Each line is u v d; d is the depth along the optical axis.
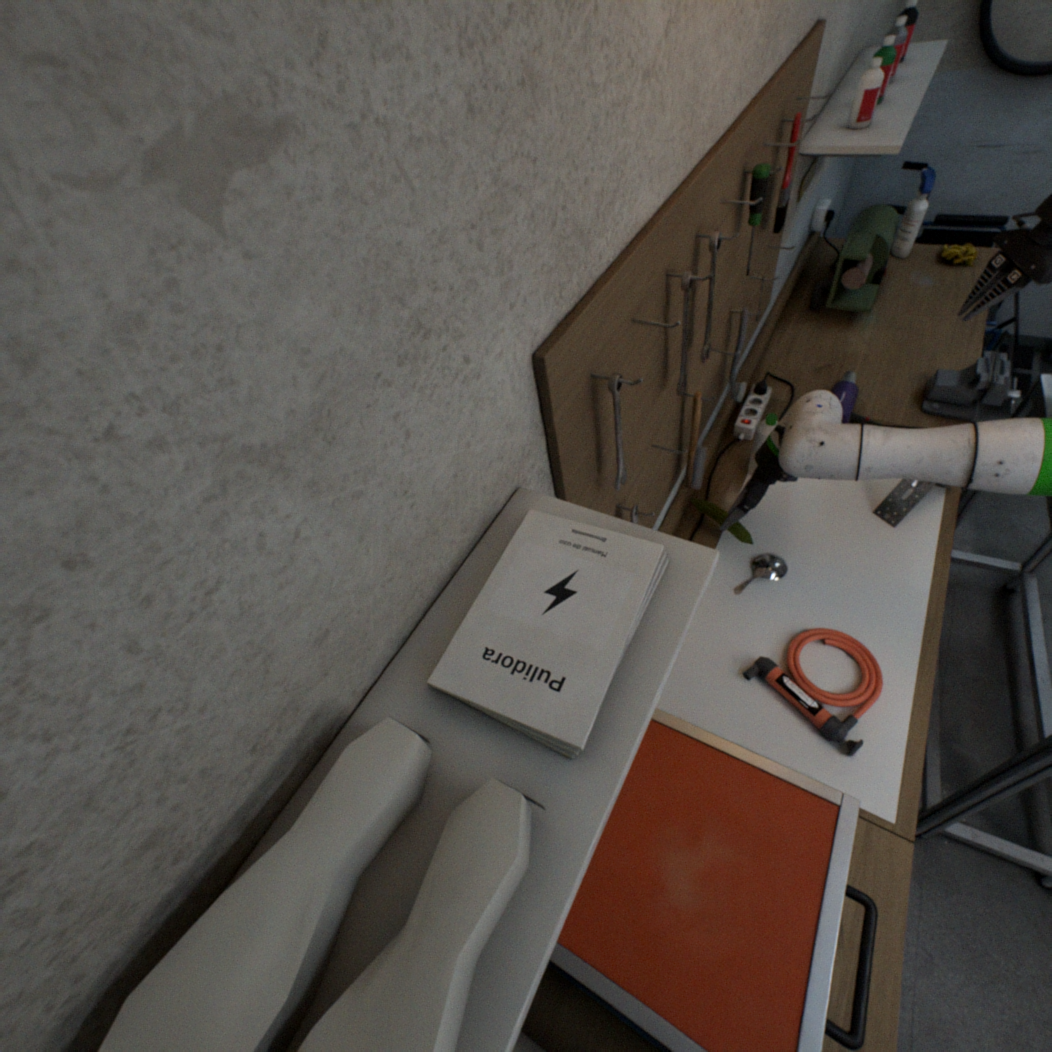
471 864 0.367
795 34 1.138
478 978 0.368
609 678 0.467
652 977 0.758
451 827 0.388
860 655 1.190
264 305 0.318
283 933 0.363
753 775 0.900
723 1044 0.711
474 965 0.370
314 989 0.372
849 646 1.204
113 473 0.275
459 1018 0.351
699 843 0.849
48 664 0.276
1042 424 0.884
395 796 0.409
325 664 0.452
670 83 0.698
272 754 0.429
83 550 0.274
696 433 1.169
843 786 1.046
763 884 0.807
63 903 0.323
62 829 0.308
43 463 0.251
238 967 0.351
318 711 0.461
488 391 0.544
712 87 0.827
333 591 0.436
